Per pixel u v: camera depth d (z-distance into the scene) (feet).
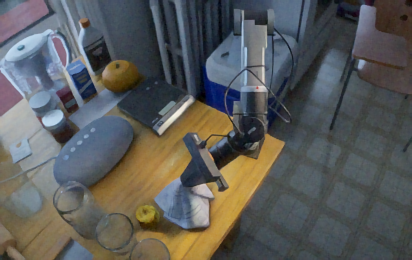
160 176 3.050
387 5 5.612
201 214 2.607
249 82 2.265
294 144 6.224
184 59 5.754
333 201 5.367
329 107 6.776
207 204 2.756
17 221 2.825
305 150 6.111
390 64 4.268
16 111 3.808
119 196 2.939
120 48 5.388
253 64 2.250
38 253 2.614
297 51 5.530
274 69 5.074
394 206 5.181
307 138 6.292
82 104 3.782
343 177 5.651
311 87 7.211
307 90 7.157
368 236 4.899
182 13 4.962
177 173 3.058
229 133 2.359
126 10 5.102
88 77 3.684
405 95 6.836
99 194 2.966
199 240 2.613
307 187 5.593
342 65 7.635
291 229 5.120
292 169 5.862
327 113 6.671
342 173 5.707
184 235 2.651
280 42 5.647
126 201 2.900
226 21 6.254
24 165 3.250
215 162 2.359
